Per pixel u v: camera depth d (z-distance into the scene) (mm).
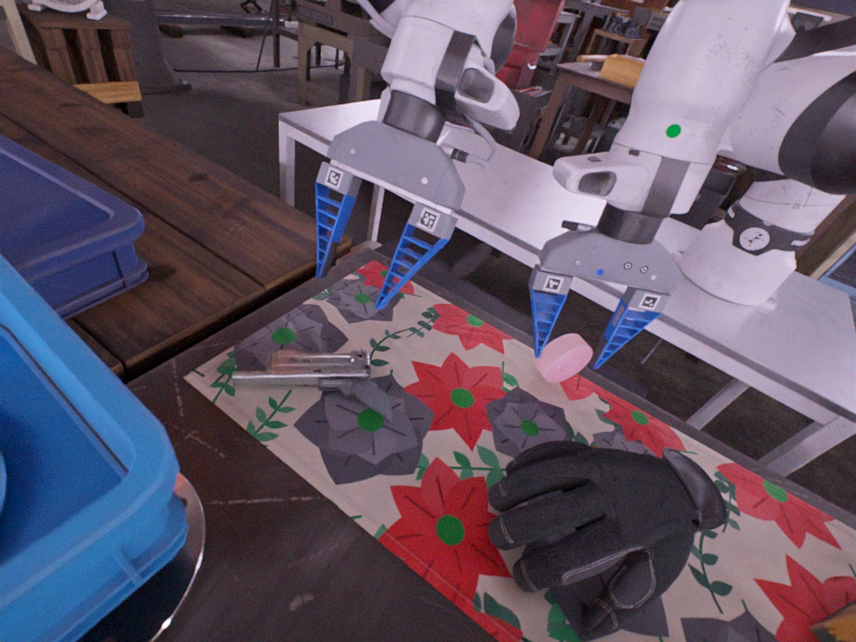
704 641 355
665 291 454
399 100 378
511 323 1220
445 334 585
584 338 1631
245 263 623
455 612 339
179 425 415
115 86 2208
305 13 2703
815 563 428
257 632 307
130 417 217
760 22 313
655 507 365
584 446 420
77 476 270
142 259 546
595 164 391
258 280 600
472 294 1292
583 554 338
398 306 611
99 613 222
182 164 814
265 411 443
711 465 498
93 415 252
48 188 508
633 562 353
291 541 356
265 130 2603
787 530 451
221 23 4149
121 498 188
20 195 488
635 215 404
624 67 1381
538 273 460
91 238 450
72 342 245
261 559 342
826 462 1374
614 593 340
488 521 398
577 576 335
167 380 450
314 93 3358
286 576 336
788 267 692
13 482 260
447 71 345
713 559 411
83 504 258
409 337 567
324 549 356
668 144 360
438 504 402
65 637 213
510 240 777
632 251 432
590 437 496
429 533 380
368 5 399
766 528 448
